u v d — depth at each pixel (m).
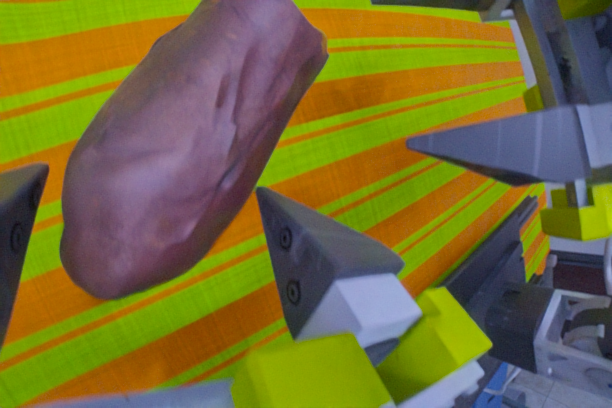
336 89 0.228
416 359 0.072
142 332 0.156
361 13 0.245
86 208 0.074
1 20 0.118
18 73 0.123
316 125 0.218
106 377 0.143
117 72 0.150
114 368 0.146
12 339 0.120
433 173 0.290
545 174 0.081
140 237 0.078
